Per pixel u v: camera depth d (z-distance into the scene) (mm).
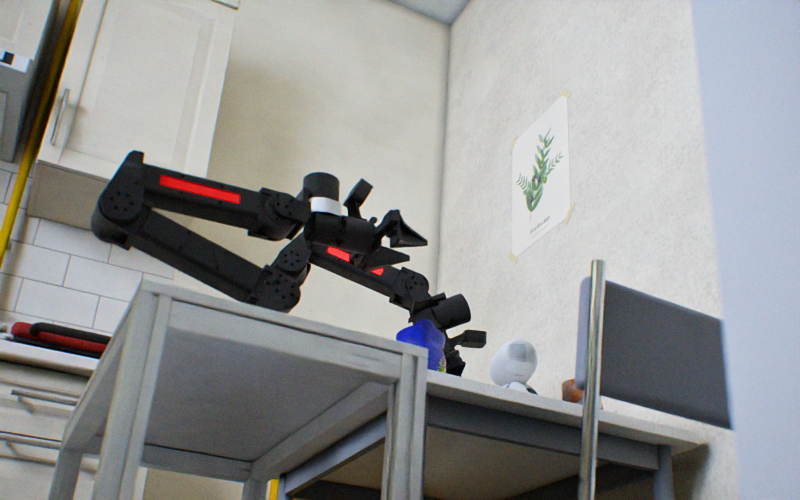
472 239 2896
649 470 1672
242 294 1331
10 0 2353
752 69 652
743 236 607
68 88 2336
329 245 1451
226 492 2463
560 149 2507
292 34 3175
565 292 2301
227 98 2943
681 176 1979
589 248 2248
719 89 666
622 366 1230
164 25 2553
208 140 2480
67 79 2344
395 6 3474
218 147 2858
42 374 1871
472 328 2738
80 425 1482
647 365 1255
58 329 1974
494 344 2583
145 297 1075
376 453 1836
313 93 3123
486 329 2652
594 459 1157
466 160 3099
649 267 2004
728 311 595
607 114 2326
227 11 2677
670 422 1814
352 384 1351
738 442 557
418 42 3461
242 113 2950
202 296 1112
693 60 2043
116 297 2518
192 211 1350
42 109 2558
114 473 985
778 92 629
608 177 2248
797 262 573
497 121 2943
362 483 2077
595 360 1198
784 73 631
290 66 3118
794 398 542
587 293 1240
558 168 2491
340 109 3154
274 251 2815
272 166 2929
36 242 2467
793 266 574
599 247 2208
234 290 1327
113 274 2538
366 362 1193
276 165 2938
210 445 1699
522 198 2645
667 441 1668
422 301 1755
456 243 3004
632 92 2243
